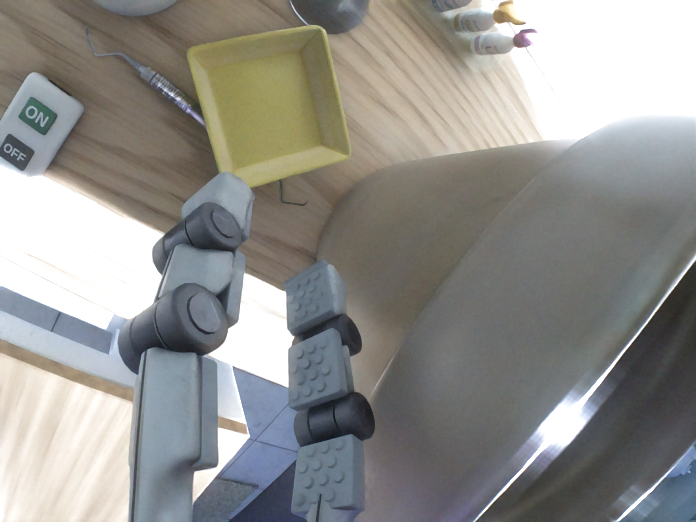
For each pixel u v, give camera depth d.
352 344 0.102
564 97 0.284
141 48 0.199
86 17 0.185
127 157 0.222
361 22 0.213
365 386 0.121
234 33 0.204
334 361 0.093
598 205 0.062
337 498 0.070
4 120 0.186
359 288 0.153
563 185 0.073
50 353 0.247
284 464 1.670
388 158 0.253
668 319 0.146
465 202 0.114
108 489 0.284
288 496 1.788
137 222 0.239
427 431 0.075
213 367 0.059
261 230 0.257
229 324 0.071
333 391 0.088
